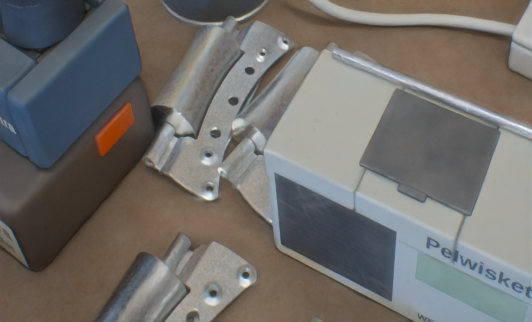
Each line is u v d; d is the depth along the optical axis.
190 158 0.492
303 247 0.439
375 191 0.384
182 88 0.508
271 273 0.451
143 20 0.590
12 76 0.403
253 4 0.585
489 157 0.393
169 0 0.583
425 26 0.584
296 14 0.593
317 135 0.407
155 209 0.480
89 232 0.470
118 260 0.458
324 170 0.392
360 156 0.398
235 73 0.539
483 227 0.370
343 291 0.444
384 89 0.427
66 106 0.419
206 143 0.501
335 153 0.399
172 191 0.489
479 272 0.370
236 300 0.441
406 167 0.389
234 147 0.511
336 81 0.431
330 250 0.426
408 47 0.569
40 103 0.400
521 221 0.372
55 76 0.406
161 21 0.589
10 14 0.411
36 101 0.397
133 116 0.477
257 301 0.440
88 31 0.424
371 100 0.422
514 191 0.383
